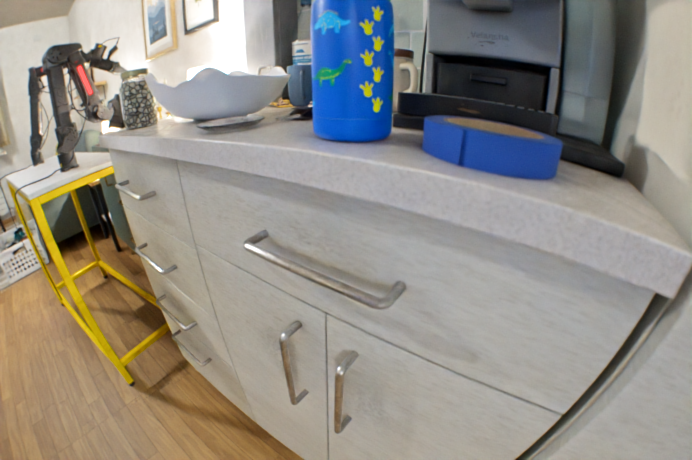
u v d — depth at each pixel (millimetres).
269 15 683
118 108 798
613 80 266
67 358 1021
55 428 722
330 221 262
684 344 91
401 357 280
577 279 149
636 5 148
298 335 382
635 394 121
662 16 102
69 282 693
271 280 363
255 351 501
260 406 658
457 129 173
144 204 558
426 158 197
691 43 74
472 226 165
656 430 110
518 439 226
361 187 203
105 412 834
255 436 831
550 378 184
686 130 101
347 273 276
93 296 1417
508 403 219
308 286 322
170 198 456
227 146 274
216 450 777
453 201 166
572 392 174
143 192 534
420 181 174
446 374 253
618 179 191
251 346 502
